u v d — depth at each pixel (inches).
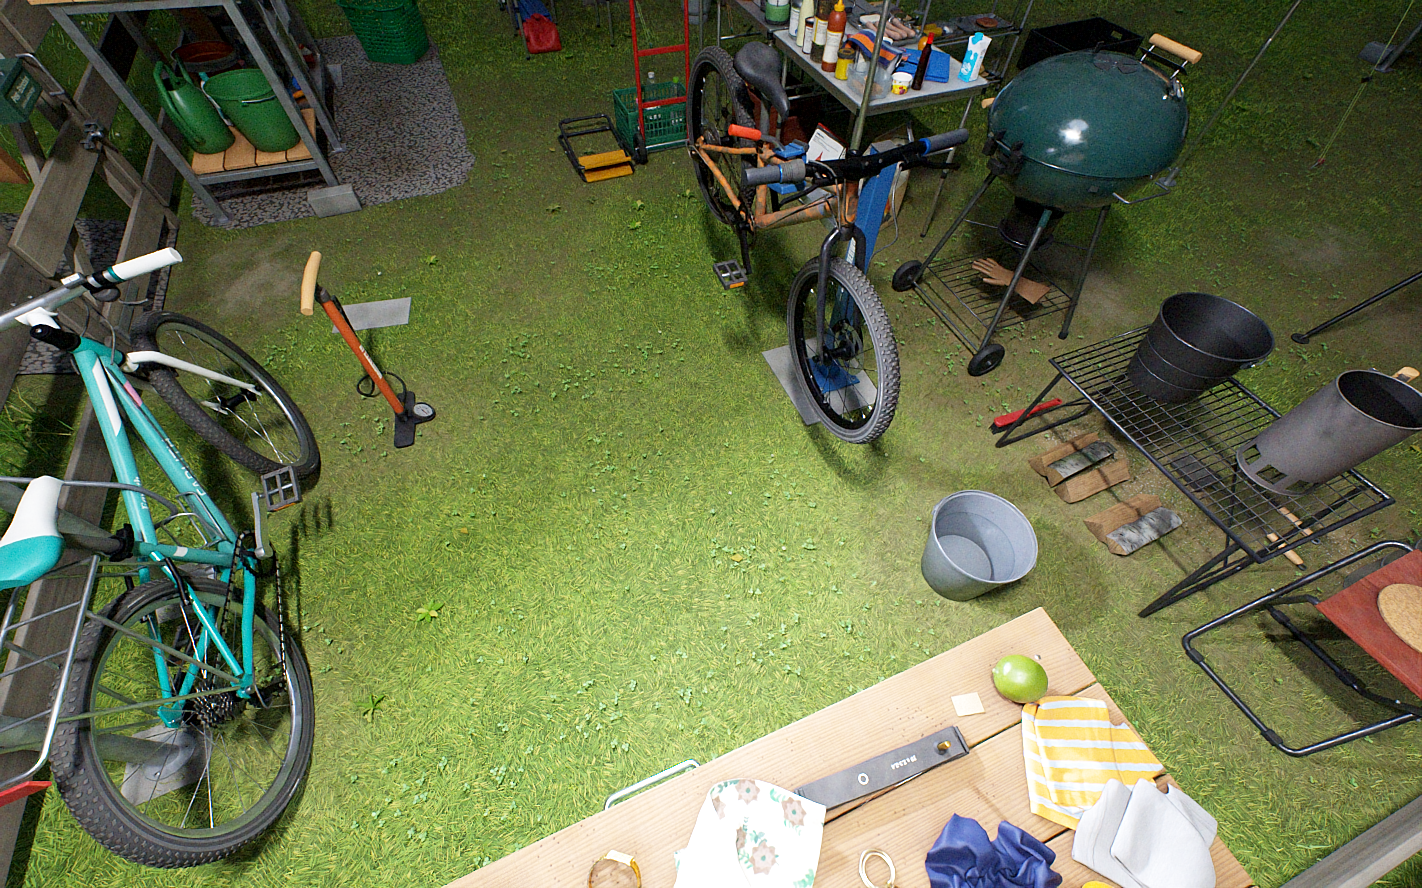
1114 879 27.07
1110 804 28.34
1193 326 63.18
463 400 84.39
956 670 32.75
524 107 138.12
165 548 50.04
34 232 73.97
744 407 84.62
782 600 67.61
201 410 59.15
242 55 117.18
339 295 97.34
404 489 75.37
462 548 70.65
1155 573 70.44
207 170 103.49
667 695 61.21
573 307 96.62
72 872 52.05
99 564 43.48
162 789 55.53
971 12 180.57
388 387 76.18
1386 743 60.12
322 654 62.94
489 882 26.76
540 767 57.00
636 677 62.22
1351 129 137.46
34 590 58.65
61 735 38.00
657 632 65.13
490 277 100.82
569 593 67.60
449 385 86.04
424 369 87.83
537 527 72.55
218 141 105.66
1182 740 59.62
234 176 104.25
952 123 137.76
